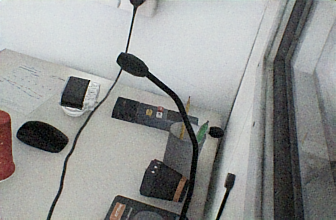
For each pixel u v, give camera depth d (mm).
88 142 979
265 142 496
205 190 928
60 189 827
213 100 1278
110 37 1261
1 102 1033
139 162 959
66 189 840
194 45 1223
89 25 1259
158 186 854
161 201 870
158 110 1101
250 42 1189
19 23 1299
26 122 935
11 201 784
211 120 1180
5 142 797
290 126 509
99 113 1088
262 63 687
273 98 591
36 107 1048
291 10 673
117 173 912
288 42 661
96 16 1244
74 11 1250
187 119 665
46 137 913
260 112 545
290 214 365
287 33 674
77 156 930
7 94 1067
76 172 887
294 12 660
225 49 1211
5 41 1332
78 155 933
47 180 849
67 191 836
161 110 1102
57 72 1216
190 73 1259
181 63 1252
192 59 1240
